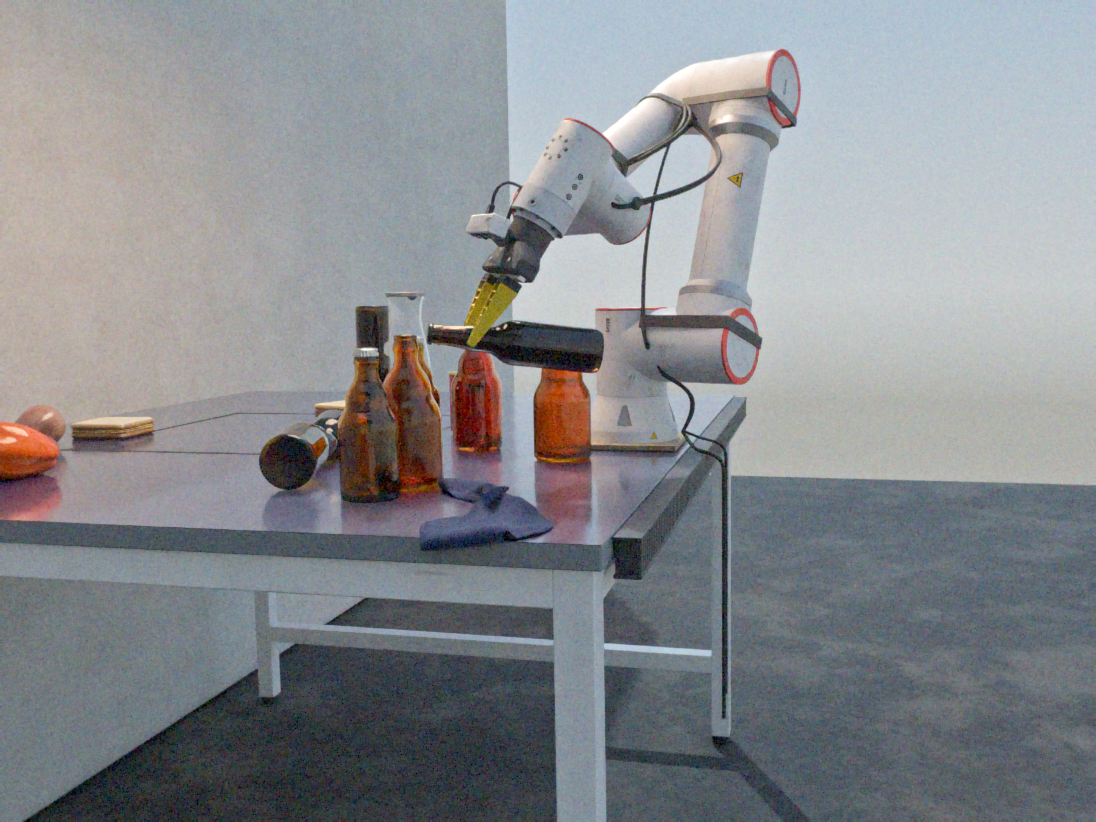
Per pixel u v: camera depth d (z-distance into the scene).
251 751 2.626
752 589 3.968
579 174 1.378
